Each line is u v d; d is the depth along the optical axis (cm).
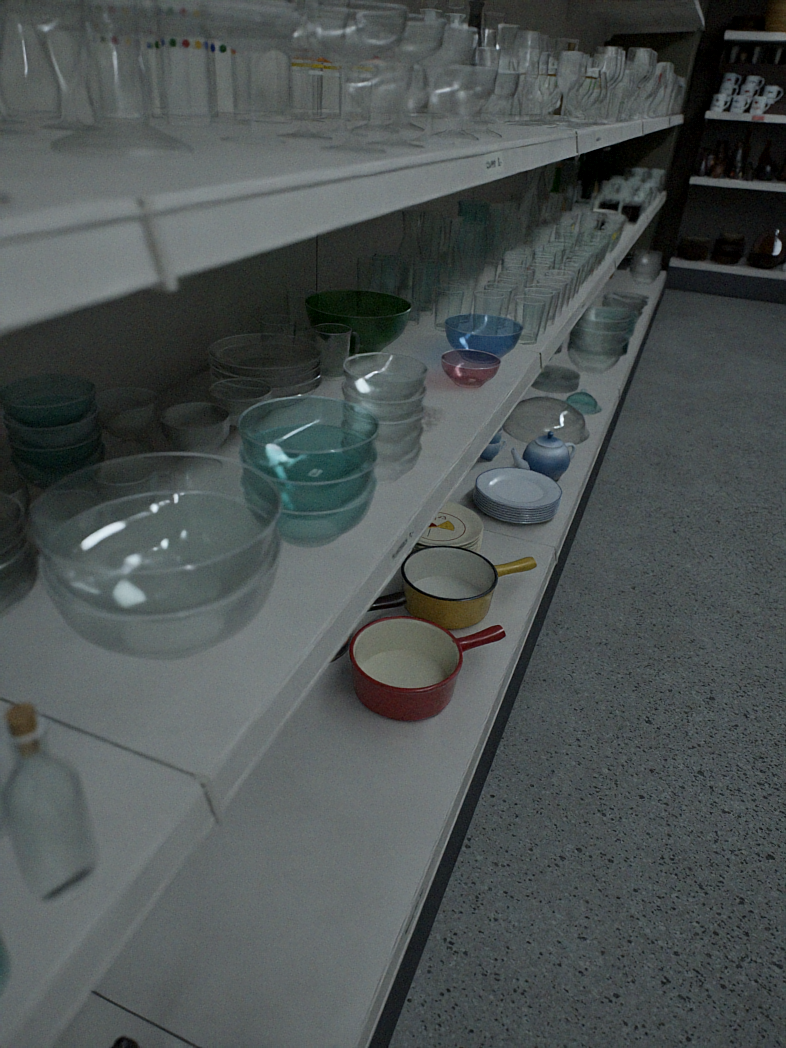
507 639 157.0
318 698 139.0
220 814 62.9
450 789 122.5
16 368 103.7
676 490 257.5
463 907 121.8
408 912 104.4
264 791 120.2
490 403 139.1
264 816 116.1
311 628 79.0
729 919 122.5
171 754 63.4
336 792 120.8
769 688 171.9
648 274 498.4
